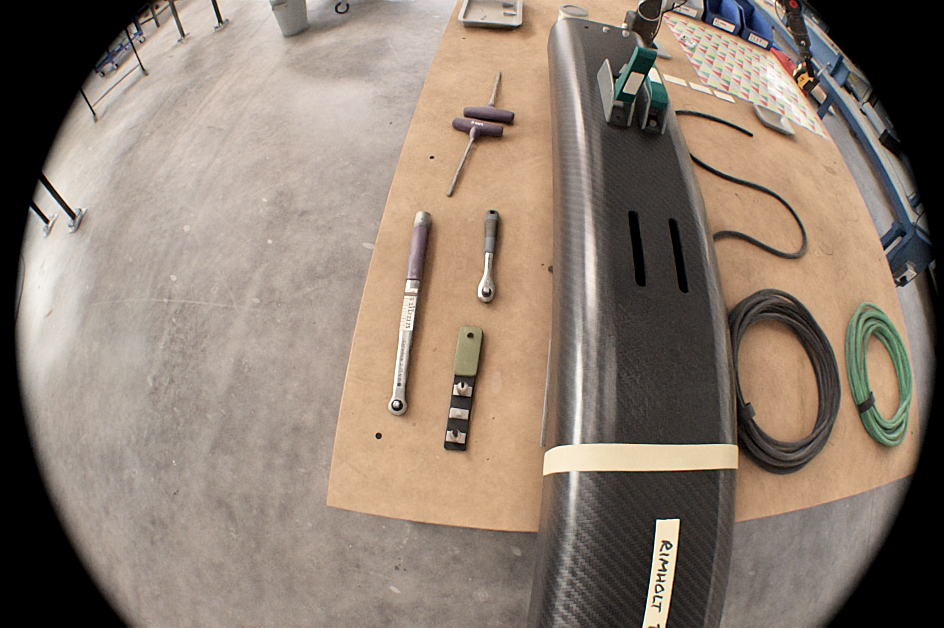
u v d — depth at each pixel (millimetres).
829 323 582
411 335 539
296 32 2475
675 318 407
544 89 770
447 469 489
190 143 1997
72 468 1196
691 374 383
